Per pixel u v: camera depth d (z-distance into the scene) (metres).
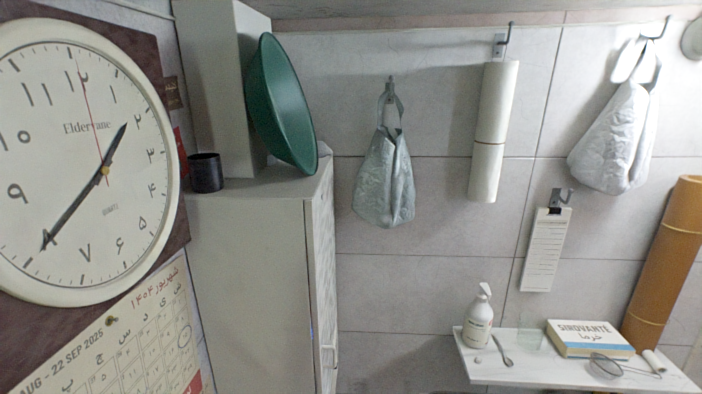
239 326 0.662
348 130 0.849
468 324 0.950
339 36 0.769
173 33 0.561
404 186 0.841
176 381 0.574
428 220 0.925
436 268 0.980
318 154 0.782
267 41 0.609
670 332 1.005
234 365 0.704
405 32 0.757
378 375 1.156
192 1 0.546
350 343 1.111
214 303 0.645
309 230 0.570
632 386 0.845
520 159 0.844
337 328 1.075
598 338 0.936
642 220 0.882
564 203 0.824
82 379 0.383
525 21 0.732
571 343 0.920
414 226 0.935
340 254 0.986
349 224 0.947
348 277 1.014
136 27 0.472
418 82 0.794
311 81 0.811
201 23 0.557
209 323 0.665
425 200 0.904
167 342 0.546
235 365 0.704
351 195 0.914
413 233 0.943
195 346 0.638
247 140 0.626
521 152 0.838
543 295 0.989
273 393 0.727
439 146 0.847
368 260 0.986
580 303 0.990
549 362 0.914
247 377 0.715
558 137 0.818
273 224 0.571
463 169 0.865
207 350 0.698
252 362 0.697
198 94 0.601
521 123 0.812
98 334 0.405
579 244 0.920
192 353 0.627
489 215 0.907
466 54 0.764
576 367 0.899
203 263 0.612
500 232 0.923
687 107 0.774
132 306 0.463
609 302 0.982
